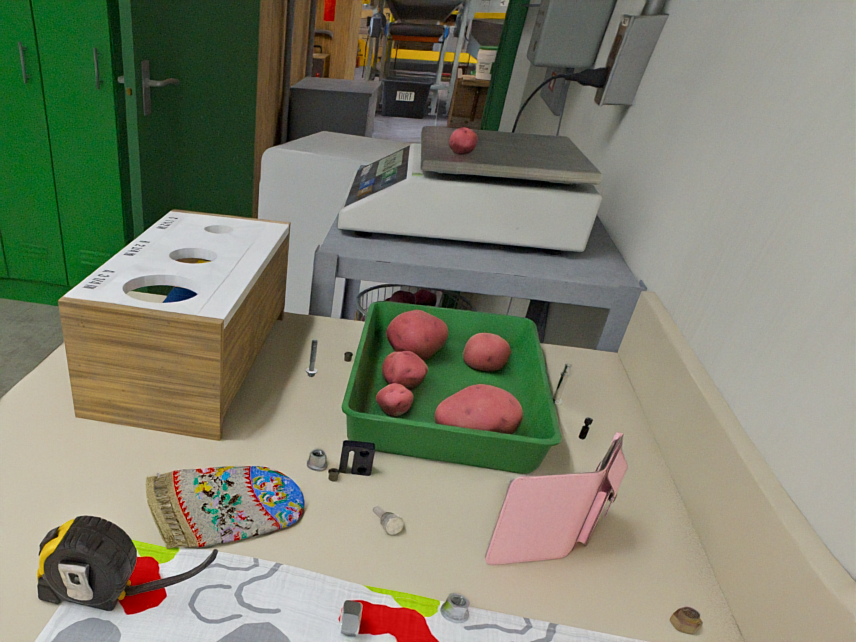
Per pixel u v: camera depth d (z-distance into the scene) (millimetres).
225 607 546
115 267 771
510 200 1001
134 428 759
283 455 728
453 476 708
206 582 568
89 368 728
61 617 532
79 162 2831
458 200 1015
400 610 551
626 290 945
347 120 3959
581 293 964
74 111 2717
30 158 2868
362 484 691
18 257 3150
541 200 993
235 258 813
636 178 1084
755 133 742
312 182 2123
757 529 551
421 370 817
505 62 2673
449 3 7880
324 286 1039
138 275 754
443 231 1044
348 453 689
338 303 2287
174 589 560
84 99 2682
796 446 555
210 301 704
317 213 2165
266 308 877
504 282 979
